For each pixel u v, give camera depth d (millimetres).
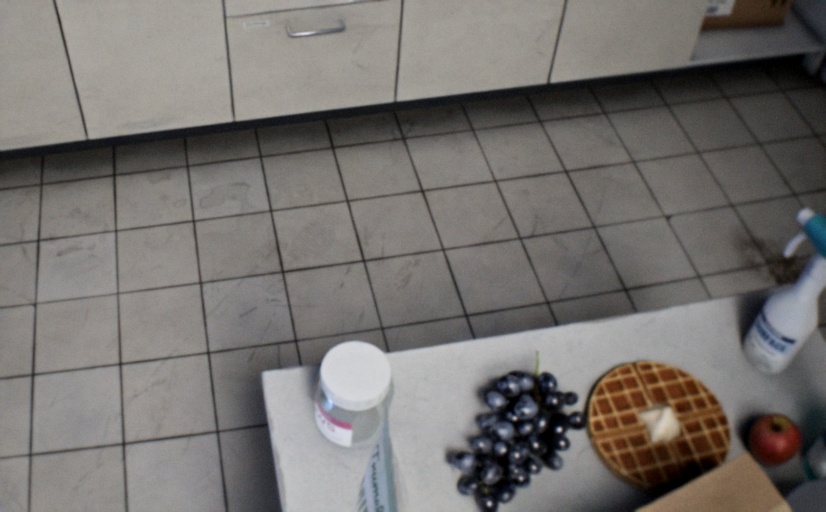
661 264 2171
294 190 2419
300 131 2583
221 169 2489
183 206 2398
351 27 2282
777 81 2641
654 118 2549
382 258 2238
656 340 1113
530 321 2078
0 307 2185
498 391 1031
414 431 1047
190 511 1791
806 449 984
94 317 2152
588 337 1124
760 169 2381
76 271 2256
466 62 2414
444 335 2065
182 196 2424
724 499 817
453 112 2609
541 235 2262
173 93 2360
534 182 2394
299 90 2409
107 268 2259
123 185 2464
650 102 2599
